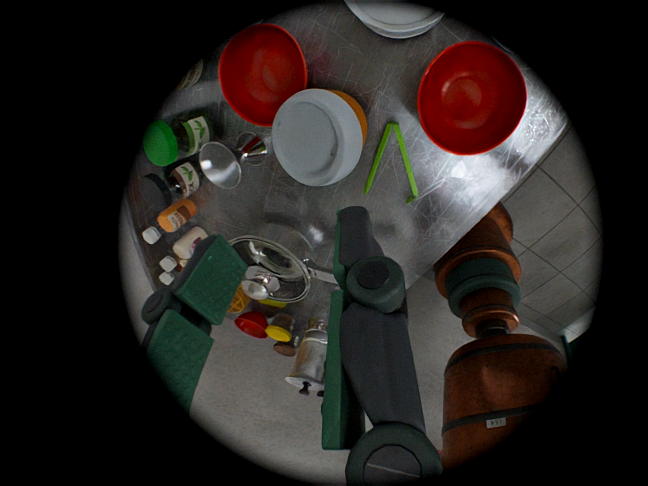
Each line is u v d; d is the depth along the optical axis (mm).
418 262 414
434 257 399
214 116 298
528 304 1624
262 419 608
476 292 791
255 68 240
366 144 294
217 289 87
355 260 63
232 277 97
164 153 239
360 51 225
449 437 467
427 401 889
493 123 228
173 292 71
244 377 668
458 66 206
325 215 382
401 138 268
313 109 174
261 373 701
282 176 347
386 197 339
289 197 371
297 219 398
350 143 179
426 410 858
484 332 722
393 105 257
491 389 463
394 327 52
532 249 1301
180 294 70
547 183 1030
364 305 53
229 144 325
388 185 326
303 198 367
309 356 477
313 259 415
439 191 318
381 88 247
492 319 720
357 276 57
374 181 326
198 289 77
